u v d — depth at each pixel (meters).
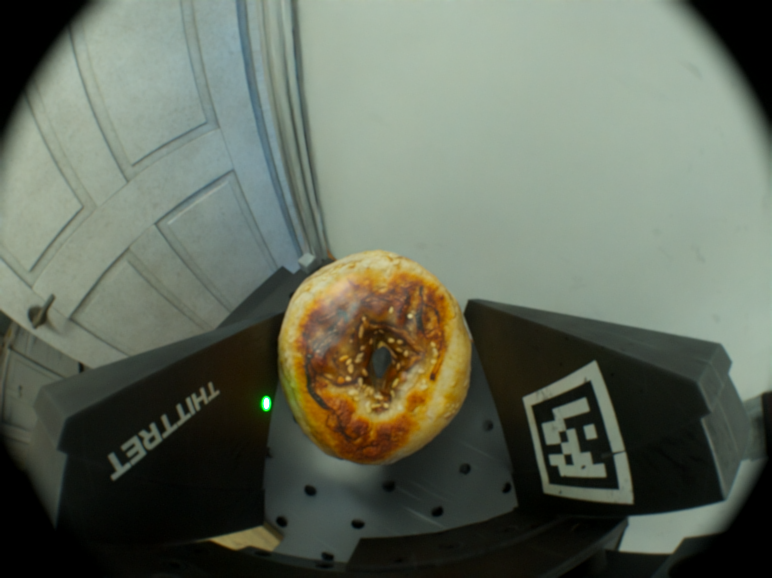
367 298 0.083
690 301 0.055
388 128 0.128
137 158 0.241
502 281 0.160
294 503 0.129
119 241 0.282
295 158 0.170
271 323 0.080
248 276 0.775
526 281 0.144
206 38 0.183
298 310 0.081
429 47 0.074
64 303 0.153
